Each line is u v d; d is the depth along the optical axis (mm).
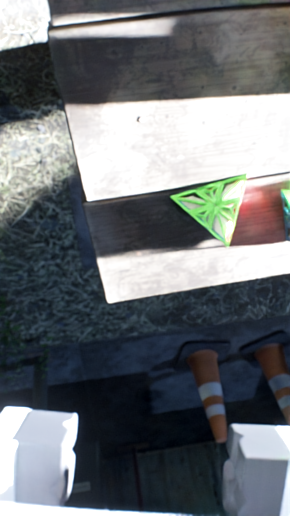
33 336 2032
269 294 2137
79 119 450
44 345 1998
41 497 81
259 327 2323
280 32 423
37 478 80
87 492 2735
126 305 1995
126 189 524
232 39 420
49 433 84
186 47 418
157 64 425
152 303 2020
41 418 90
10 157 1366
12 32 1109
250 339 2394
